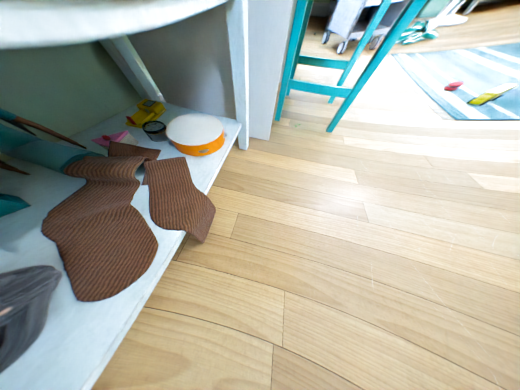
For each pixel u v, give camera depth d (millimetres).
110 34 105
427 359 293
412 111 833
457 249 408
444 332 316
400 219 443
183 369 256
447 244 413
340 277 340
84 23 96
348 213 440
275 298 306
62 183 291
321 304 309
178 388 248
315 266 347
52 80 364
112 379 253
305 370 264
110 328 188
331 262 356
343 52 1386
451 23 1767
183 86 512
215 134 360
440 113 815
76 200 269
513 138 693
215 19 364
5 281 175
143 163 313
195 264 330
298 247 368
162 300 295
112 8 106
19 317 180
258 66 408
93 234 239
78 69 393
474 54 1270
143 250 229
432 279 362
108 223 249
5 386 175
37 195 275
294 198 456
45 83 358
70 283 209
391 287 342
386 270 360
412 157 613
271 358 266
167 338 271
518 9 1889
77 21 94
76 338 186
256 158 551
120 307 197
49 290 189
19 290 177
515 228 457
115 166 273
